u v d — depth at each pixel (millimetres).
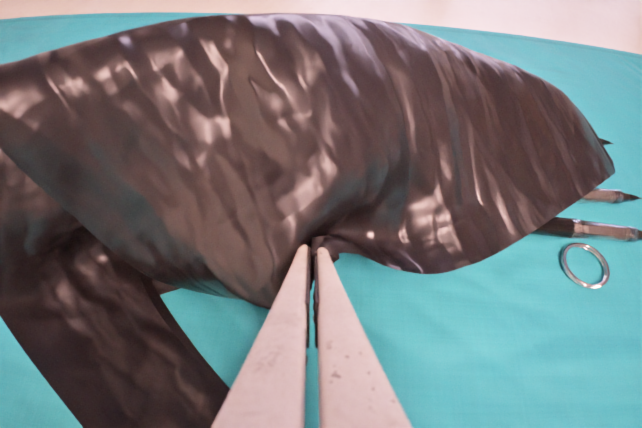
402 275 207
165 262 167
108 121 137
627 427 160
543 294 202
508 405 168
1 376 165
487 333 189
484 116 207
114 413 159
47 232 160
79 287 187
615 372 176
